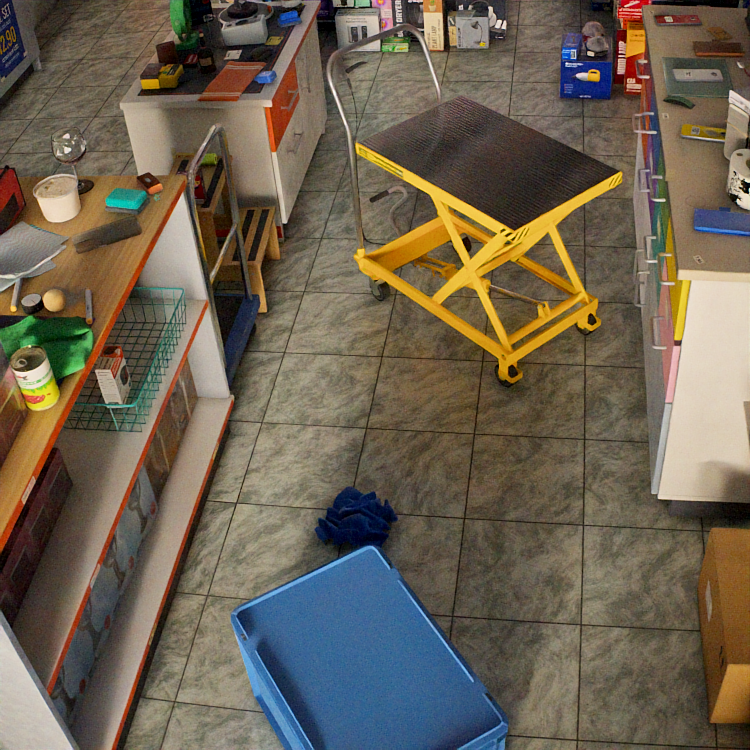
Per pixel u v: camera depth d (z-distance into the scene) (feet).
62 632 6.996
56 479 7.741
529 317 11.808
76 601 7.189
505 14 17.011
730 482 9.082
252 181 12.731
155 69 12.330
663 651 8.464
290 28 13.357
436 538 9.566
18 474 6.336
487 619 8.862
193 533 9.764
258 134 12.271
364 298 12.290
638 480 9.885
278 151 12.548
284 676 7.393
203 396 10.531
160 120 12.327
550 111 15.337
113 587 8.517
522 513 9.705
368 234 13.264
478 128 10.895
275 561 9.505
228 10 13.566
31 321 7.393
